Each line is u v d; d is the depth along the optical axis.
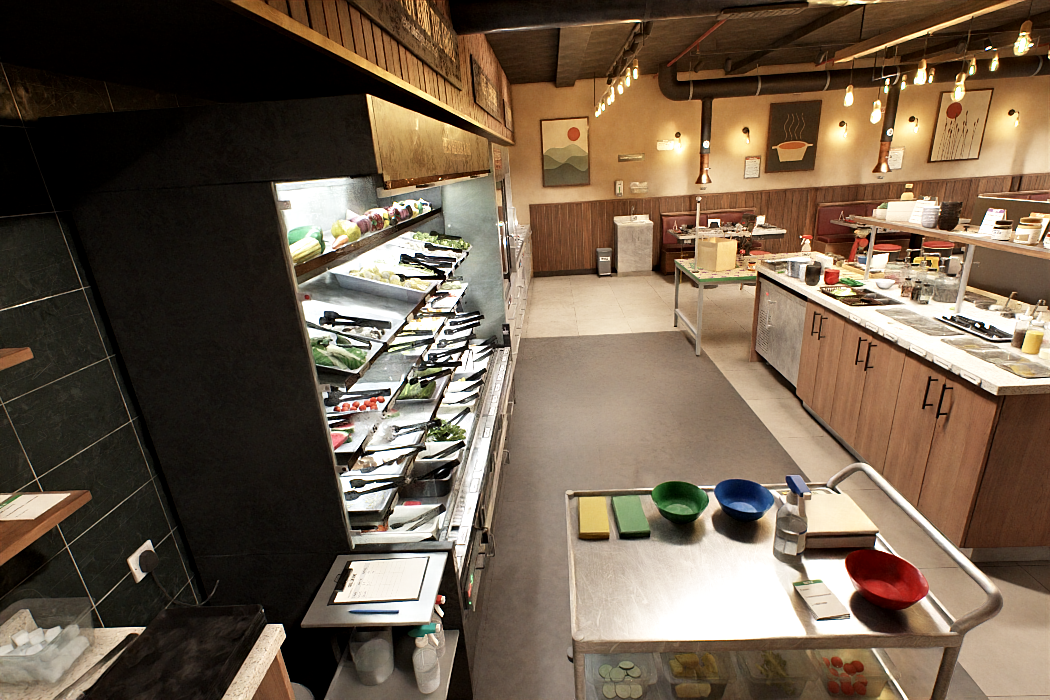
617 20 3.166
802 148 8.086
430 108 2.668
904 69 6.840
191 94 1.804
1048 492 2.212
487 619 2.243
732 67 7.472
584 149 8.187
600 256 8.504
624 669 1.397
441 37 2.688
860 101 7.866
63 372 1.330
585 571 1.328
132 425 1.535
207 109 1.234
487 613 2.273
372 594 1.504
